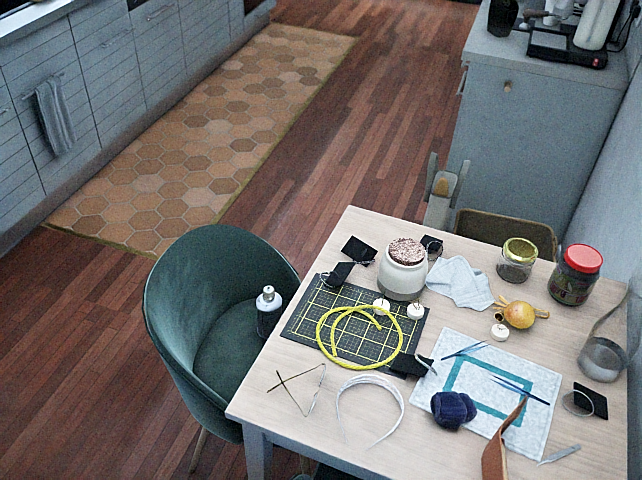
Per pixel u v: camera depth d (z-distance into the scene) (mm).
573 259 1318
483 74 2184
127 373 2060
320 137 3316
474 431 1122
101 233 2618
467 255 1513
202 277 1583
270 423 1122
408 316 1340
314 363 1234
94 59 2631
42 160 2478
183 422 1924
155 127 3325
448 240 1555
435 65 4120
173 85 3346
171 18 3145
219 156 3127
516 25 2359
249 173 3016
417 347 1278
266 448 1253
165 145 3187
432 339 1296
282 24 4572
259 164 3083
